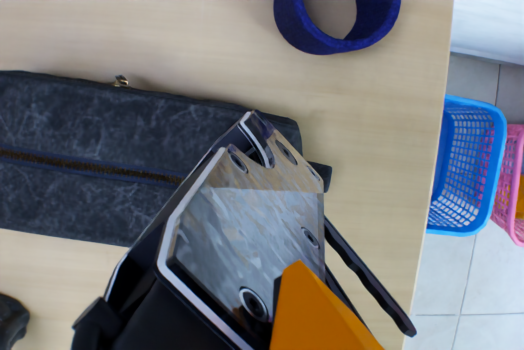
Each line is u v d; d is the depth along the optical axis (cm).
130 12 37.9
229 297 6.0
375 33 32.5
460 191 125.6
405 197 43.2
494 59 123.3
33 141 30.2
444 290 141.8
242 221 7.9
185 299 5.7
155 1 38.0
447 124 132.8
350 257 12.6
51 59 37.7
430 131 42.5
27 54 37.4
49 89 30.0
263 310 6.4
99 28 37.8
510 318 146.8
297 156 13.9
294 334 5.1
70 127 30.3
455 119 129.1
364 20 37.5
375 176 42.6
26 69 37.5
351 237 43.2
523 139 112.1
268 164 11.8
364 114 41.5
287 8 33.5
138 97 31.2
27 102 29.7
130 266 7.1
